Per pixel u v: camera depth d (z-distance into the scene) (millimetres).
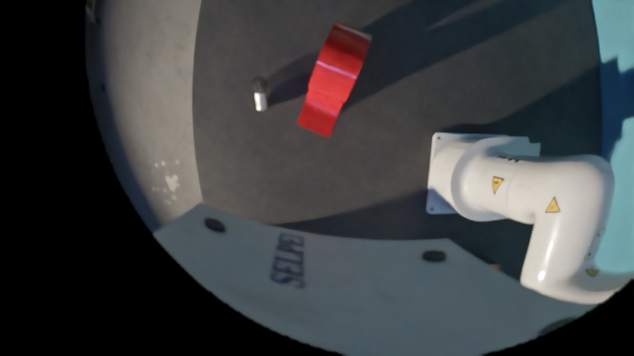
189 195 945
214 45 397
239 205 346
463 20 522
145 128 942
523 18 560
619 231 414
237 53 406
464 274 51
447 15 516
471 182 365
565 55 571
